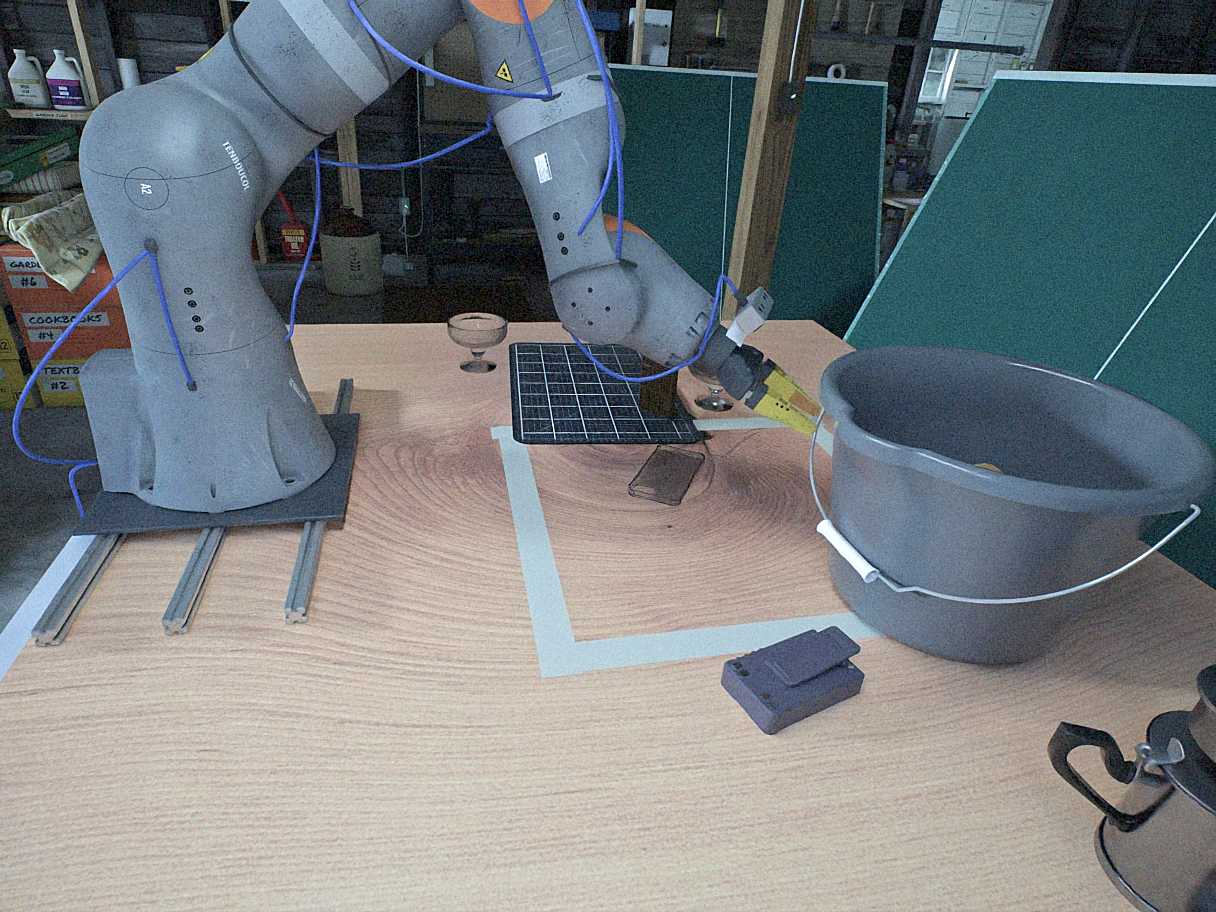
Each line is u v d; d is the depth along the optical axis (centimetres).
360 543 84.4
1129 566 57.4
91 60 389.0
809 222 344.8
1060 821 57.3
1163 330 130.6
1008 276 164.6
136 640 68.6
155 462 85.2
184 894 48.4
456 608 75.3
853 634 75.4
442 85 447.9
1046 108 167.0
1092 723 66.5
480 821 54.4
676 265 82.1
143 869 49.7
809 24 262.6
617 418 118.2
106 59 431.7
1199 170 132.2
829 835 55.0
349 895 49.0
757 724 63.8
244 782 56.1
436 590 77.7
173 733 59.7
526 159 75.3
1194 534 117.9
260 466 84.6
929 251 189.4
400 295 421.0
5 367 259.9
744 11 483.8
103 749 57.9
